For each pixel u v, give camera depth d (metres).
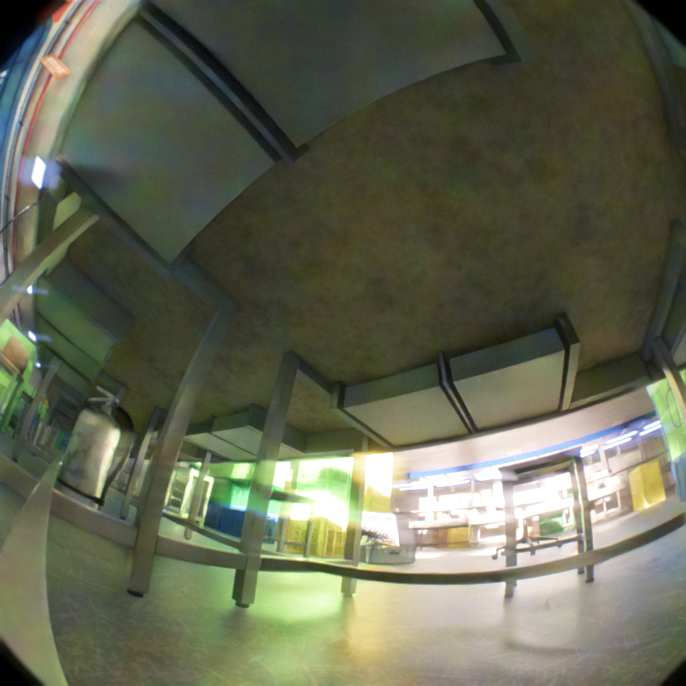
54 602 0.082
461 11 0.125
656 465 2.510
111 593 0.210
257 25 0.156
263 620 0.366
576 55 0.146
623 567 0.370
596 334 0.649
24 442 0.625
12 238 2.461
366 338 0.774
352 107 0.262
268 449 0.656
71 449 0.540
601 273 0.489
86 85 0.138
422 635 0.341
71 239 0.332
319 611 0.498
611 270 0.473
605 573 0.404
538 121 0.284
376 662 0.233
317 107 0.264
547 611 0.317
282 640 0.286
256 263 0.598
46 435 1.824
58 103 0.972
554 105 0.248
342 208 0.483
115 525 0.290
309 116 0.274
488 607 0.469
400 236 0.521
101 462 0.610
